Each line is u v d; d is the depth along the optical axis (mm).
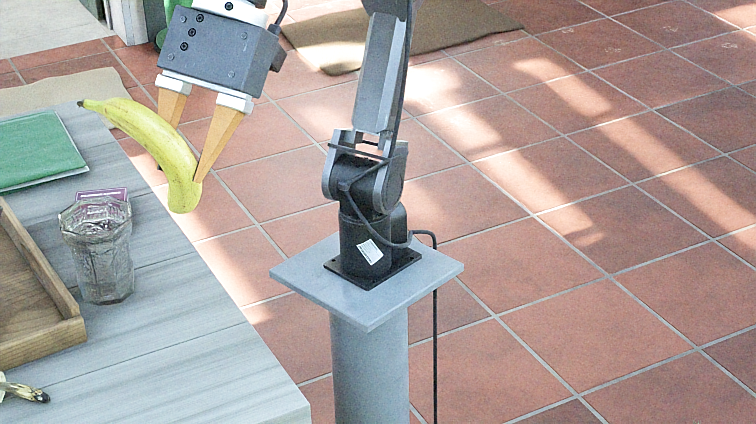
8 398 1259
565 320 2583
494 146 3249
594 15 3994
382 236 1477
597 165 3146
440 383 2417
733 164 3130
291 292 2703
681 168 3124
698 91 3495
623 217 2927
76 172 1643
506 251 2815
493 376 2431
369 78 1429
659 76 3587
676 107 3413
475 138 3290
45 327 1308
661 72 3610
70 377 1284
